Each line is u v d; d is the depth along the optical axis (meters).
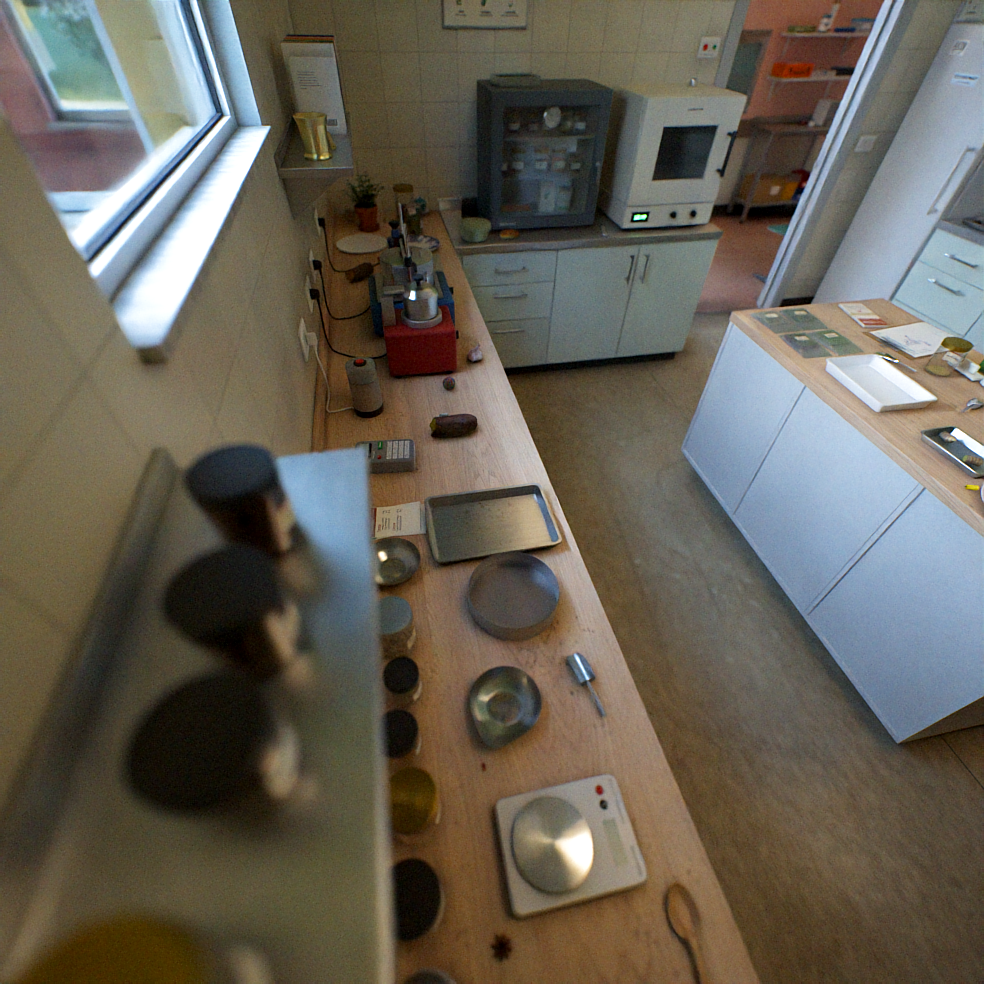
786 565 2.060
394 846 0.795
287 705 0.376
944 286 3.007
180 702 0.290
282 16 2.088
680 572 2.259
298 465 0.565
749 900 1.450
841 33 4.752
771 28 4.790
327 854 0.313
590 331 3.201
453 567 1.179
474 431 1.545
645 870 0.754
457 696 0.964
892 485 1.563
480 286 2.852
